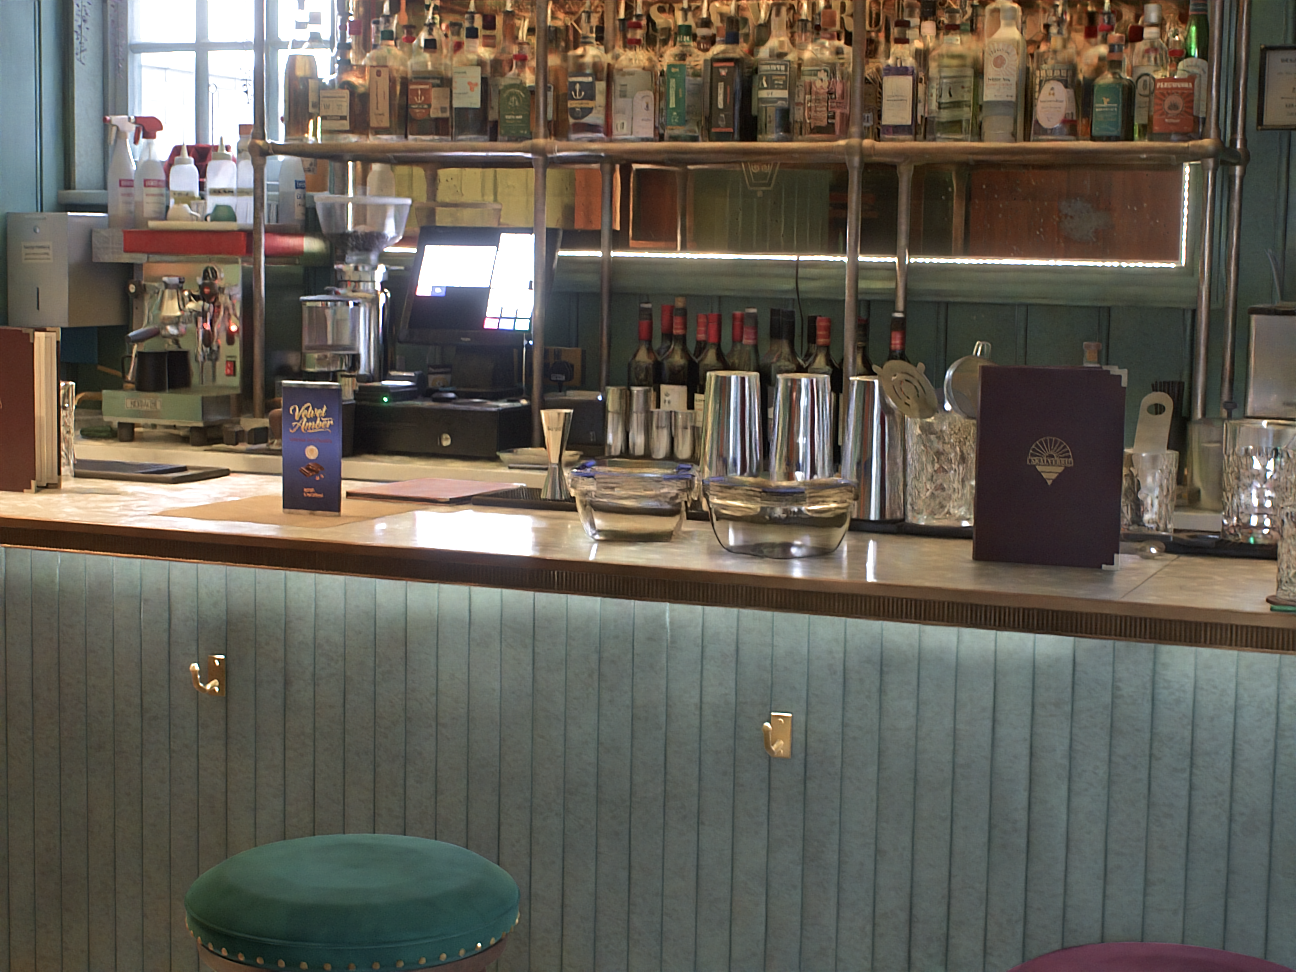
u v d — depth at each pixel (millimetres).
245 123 5450
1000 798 2408
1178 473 4421
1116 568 2508
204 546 2693
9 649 2901
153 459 4793
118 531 2738
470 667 2645
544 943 2638
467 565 2557
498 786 2646
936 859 2442
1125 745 2350
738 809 2527
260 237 4944
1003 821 2409
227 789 2796
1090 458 2507
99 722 2856
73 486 3156
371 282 5007
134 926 2865
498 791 2647
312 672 2730
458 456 4761
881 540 2730
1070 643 2364
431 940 2173
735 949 2545
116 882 2872
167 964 2853
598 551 2585
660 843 2570
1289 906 2300
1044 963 2038
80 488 3132
